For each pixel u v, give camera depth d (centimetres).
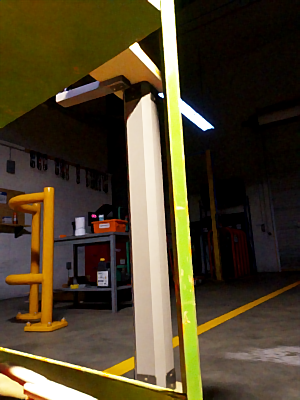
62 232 659.4
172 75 53.2
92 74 93.2
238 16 950.0
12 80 71.7
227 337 190.4
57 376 66.4
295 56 1035.6
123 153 817.4
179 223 48.3
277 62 1062.5
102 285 331.4
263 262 990.4
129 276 449.2
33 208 320.9
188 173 1170.6
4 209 556.9
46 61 65.7
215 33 1002.3
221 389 115.8
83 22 55.9
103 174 791.5
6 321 298.8
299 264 934.4
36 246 320.8
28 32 57.7
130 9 53.6
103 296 433.3
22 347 194.8
